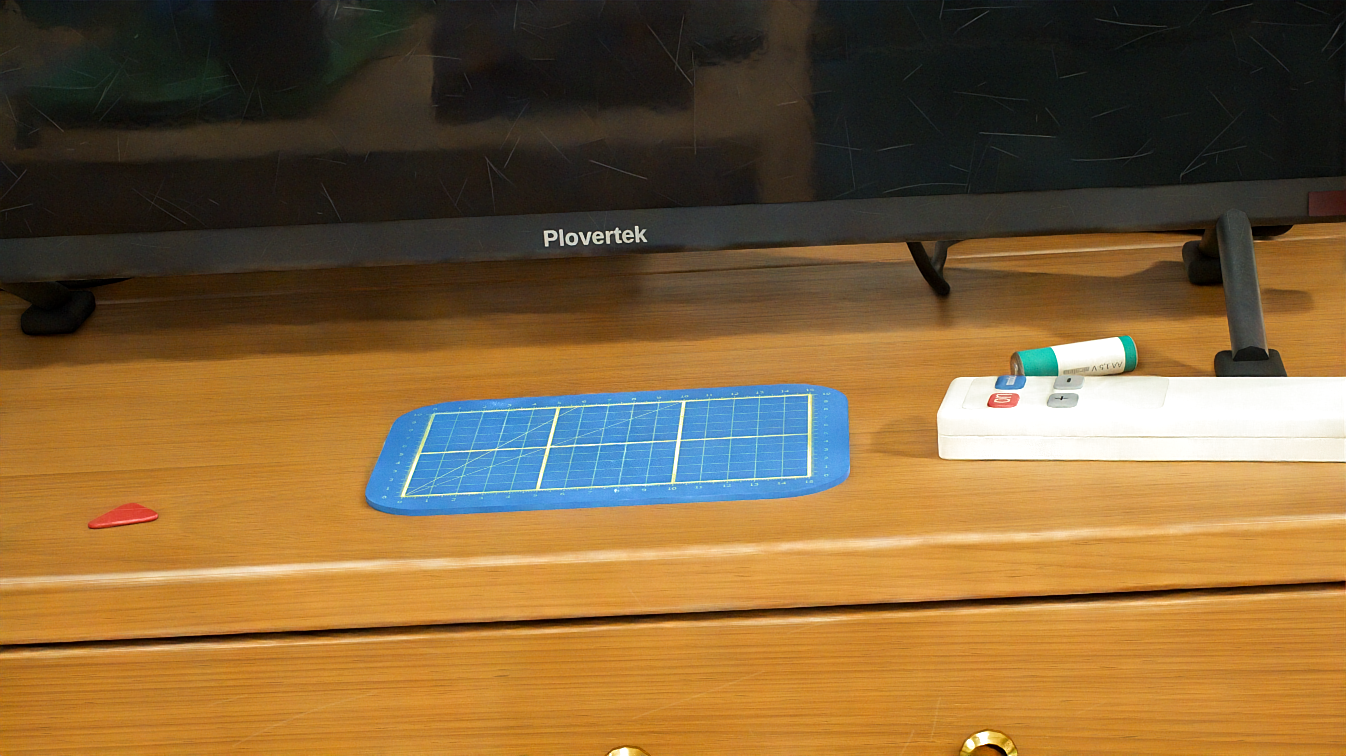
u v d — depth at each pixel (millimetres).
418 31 1290
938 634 1112
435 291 1457
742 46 1282
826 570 1105
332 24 1292
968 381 1206
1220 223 1286
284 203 1316
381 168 1309
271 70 1300
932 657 1114
